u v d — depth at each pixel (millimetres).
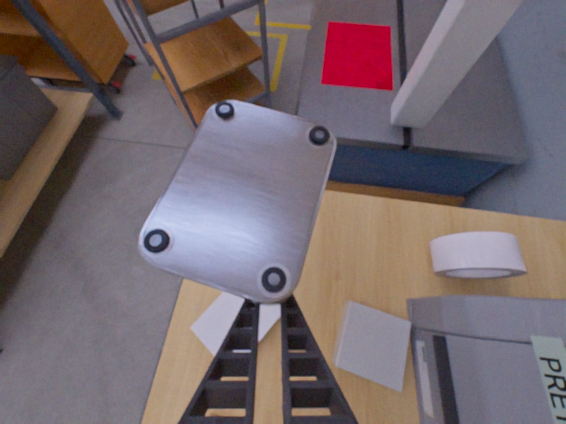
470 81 714
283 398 102
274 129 146
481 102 683
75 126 1439
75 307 1241
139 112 1733
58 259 1337
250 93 1443
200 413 101
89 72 1684
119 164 1568
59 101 1509
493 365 245
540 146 651
